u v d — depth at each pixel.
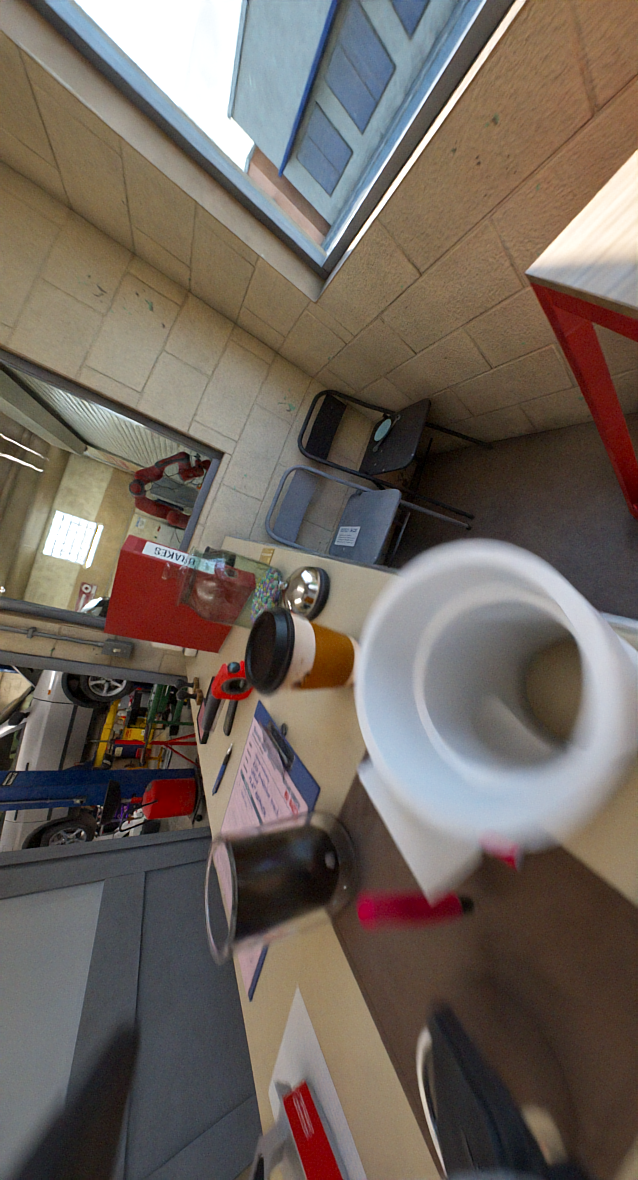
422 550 1.539
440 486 1.558
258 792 0.403
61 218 0.766
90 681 3.311
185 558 0.612
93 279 0.843
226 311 1.052
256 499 1.310
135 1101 0.654
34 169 0.680
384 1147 0.145
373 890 0.214
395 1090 0.152
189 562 0.610
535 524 1.074
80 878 1.066
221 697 0.518
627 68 0.327
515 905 0.142
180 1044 0.779
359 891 0.224
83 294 0.839
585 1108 0.097
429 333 0.890
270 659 0.231
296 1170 0.156
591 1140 0.093
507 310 0.727
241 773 0.466
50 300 0.799
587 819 0.132
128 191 0.689
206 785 0.606
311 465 1.415
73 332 0.848
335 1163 0.157
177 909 1.119
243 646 0.642
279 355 1.226
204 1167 0.597
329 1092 0.183
